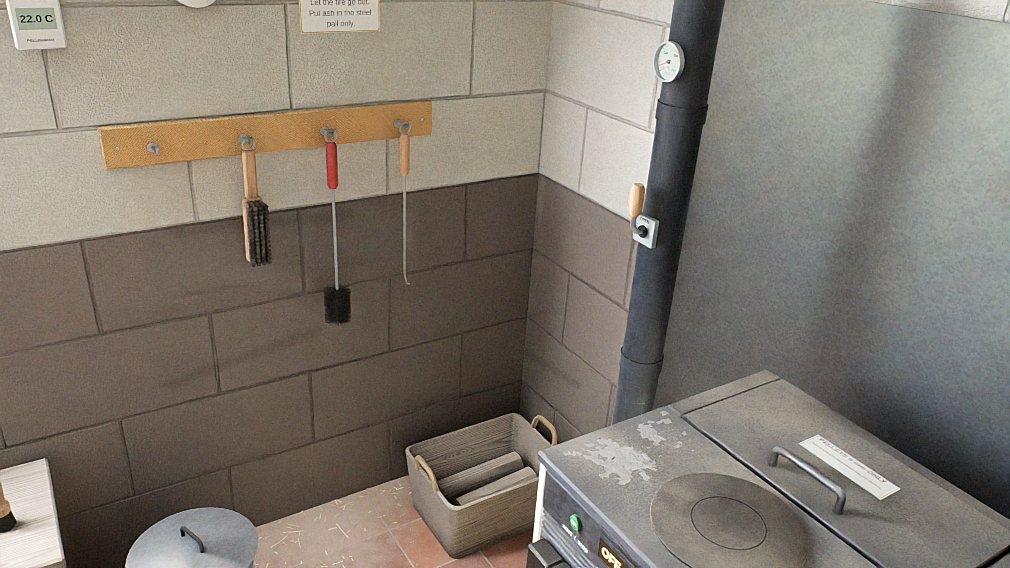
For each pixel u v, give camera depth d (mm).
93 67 1641
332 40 1885
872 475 1207
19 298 1750
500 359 2629
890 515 1129
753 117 1622
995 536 1103
